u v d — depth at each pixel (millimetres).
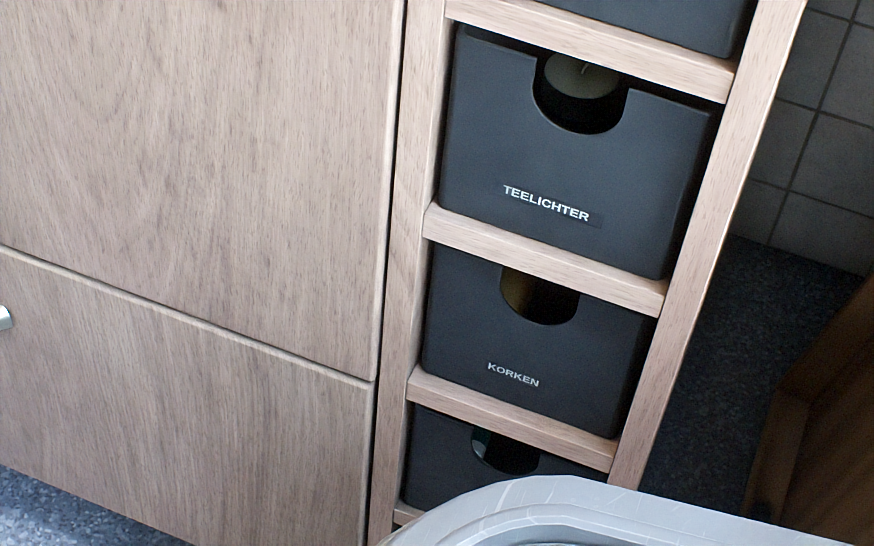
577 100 672
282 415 803
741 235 1355
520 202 618
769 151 1269
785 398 1208
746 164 545
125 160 690
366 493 837
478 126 595
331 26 573
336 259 681
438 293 691
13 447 974
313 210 661
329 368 756
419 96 586
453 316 699
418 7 552
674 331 629
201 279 737
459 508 597
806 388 1202
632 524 564
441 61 574
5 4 641
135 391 849
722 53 519
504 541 584
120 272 762
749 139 535
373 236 658
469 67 574
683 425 1202
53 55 653
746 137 535
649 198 587
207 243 712
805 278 1328
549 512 574
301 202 660
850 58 1165
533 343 690
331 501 853
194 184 682
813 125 1231
